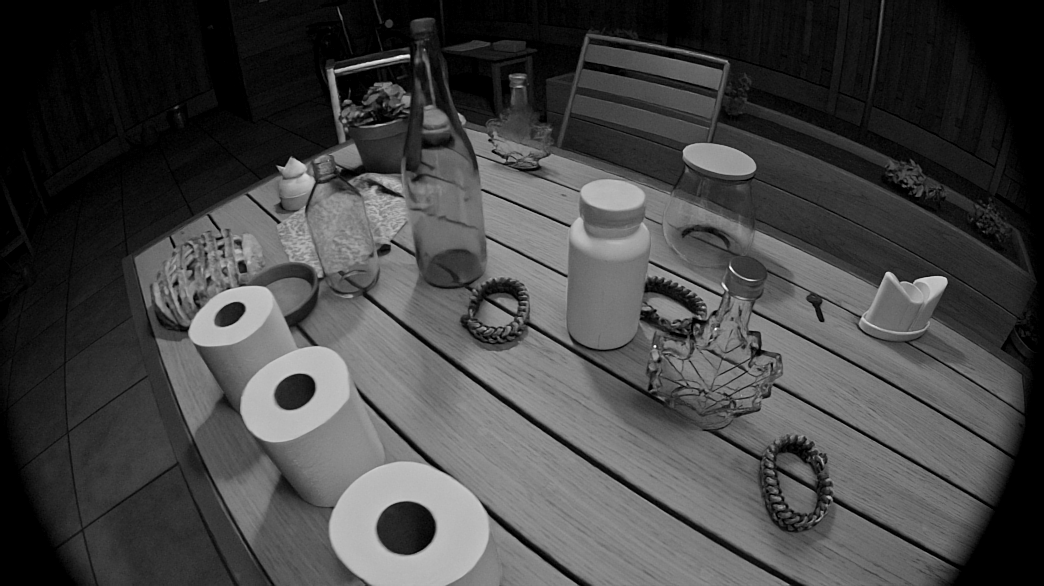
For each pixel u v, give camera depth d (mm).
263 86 3628
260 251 630
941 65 2339
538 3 5198
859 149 1586
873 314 456
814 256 603
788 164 1509
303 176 756
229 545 316
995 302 1007
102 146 3746
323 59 3935
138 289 618
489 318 536
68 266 2127
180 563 877
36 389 1302
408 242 665
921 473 313
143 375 1418
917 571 237
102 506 957
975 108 2242
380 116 812
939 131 2649
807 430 385
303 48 3729
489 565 257
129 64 3577
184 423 420
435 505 260
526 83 732
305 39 3696
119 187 3088
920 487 302
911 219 1204
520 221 694
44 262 2228
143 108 3977
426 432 421
